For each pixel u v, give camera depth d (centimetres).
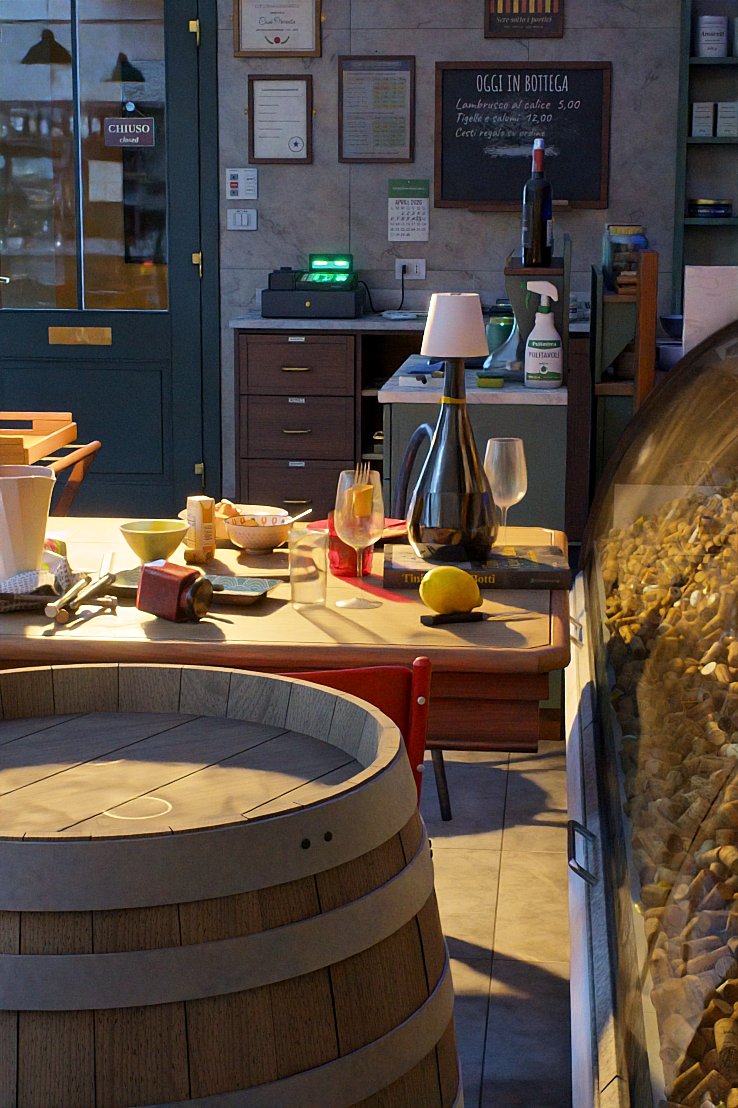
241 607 295.7
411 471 484.3
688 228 748.6
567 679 398.9
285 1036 150.0
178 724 192.1
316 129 756.7
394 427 482.7
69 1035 144.4
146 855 145.5
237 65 755.1
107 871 144.8
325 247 764.7
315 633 278.5
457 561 317.7
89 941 144.6
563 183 749.8
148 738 187.2
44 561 317.5
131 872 145.1
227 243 768.1
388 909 158.9
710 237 748.4
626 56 740.5
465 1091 302.0
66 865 144.4
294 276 725.8
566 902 382.7
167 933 145.8
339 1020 153.4
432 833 423.4
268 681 192.8
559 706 491.7
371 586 311.9
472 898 384.6
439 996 166.9
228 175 762.0
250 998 148.3
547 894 387.0
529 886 391.4
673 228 750.6
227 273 770.4
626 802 258.7
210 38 752.6
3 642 274.6
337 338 712.5
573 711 363.7
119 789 171.2
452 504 314.5
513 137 748.5
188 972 145.9
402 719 234.7
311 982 151.7
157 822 162.3
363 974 155.8
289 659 270.7
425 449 482.9
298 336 713.7
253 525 337.6
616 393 500.7
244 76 755.7
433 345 312.7
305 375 716.6
